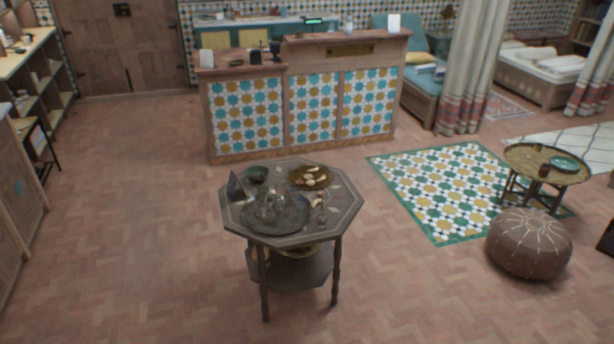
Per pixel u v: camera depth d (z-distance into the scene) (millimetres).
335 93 3608
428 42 5665
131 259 2634
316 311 2309
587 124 4478
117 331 2179
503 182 3470
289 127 3647
